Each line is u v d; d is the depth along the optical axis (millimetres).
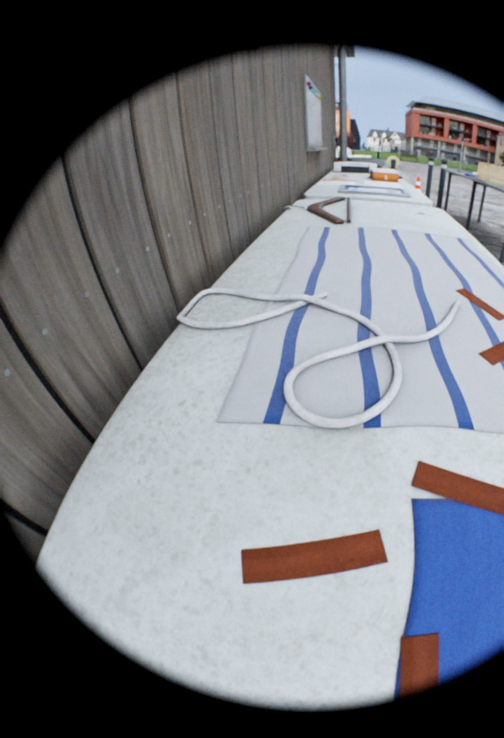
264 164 716
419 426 253
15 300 162
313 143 1345
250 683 110
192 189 412
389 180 1604
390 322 374
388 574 165
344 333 358
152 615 138
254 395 286
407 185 1515
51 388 220
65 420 235
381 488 212
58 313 216
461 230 747
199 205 443
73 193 197
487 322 375
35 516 180
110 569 158
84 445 261
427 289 445
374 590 157
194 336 367
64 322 225
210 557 175
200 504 205
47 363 209
